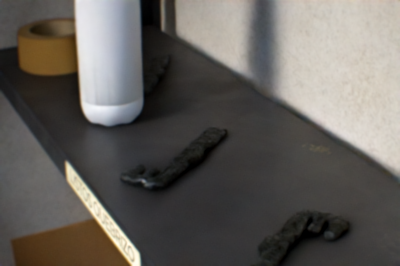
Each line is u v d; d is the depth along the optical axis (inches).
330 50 35.66
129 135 34.39
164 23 51.11
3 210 50.41
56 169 51.36
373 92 33.57
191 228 27.60
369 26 32.85
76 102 37.64
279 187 30.48
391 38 31.78
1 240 51.11
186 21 48.15
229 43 43.88
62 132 34.50
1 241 51.14
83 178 30.88
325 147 33.80
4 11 45.62
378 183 30.97
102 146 33.32
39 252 37.40
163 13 50.94
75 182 31.99
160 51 44.66
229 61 44.31
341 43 34.82
